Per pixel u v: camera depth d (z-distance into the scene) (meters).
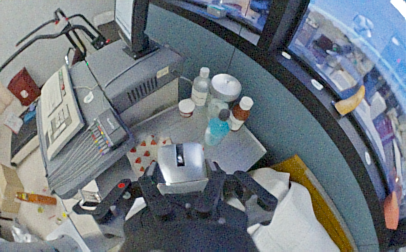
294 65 0.405
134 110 0.537
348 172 0.285
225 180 0.128
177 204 0.091
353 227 0.240
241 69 0.558
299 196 0.327
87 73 0.519
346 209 0.292
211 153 0.522
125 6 0.309
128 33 0.347
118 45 0.545
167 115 0.590
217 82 0.467
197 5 0.672
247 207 0.089
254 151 0.540
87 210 0.296
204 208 0.076
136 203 0.377
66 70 0.461
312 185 0.348
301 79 0.364
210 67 0.727
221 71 0.672
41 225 0.592
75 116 0.346
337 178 0.333
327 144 0.350
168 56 0.509
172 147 0.186
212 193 0.094
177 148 0.184
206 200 0.084
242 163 0.511
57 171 0.291
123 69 0.453
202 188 0.149
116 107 0.426
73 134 0.338
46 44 1.105
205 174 0.159
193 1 0.681
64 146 0.338
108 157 0.341
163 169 0.160
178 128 0.563
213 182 0.109
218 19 0.542
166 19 0.820
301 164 0.373
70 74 0.513
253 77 0.527
